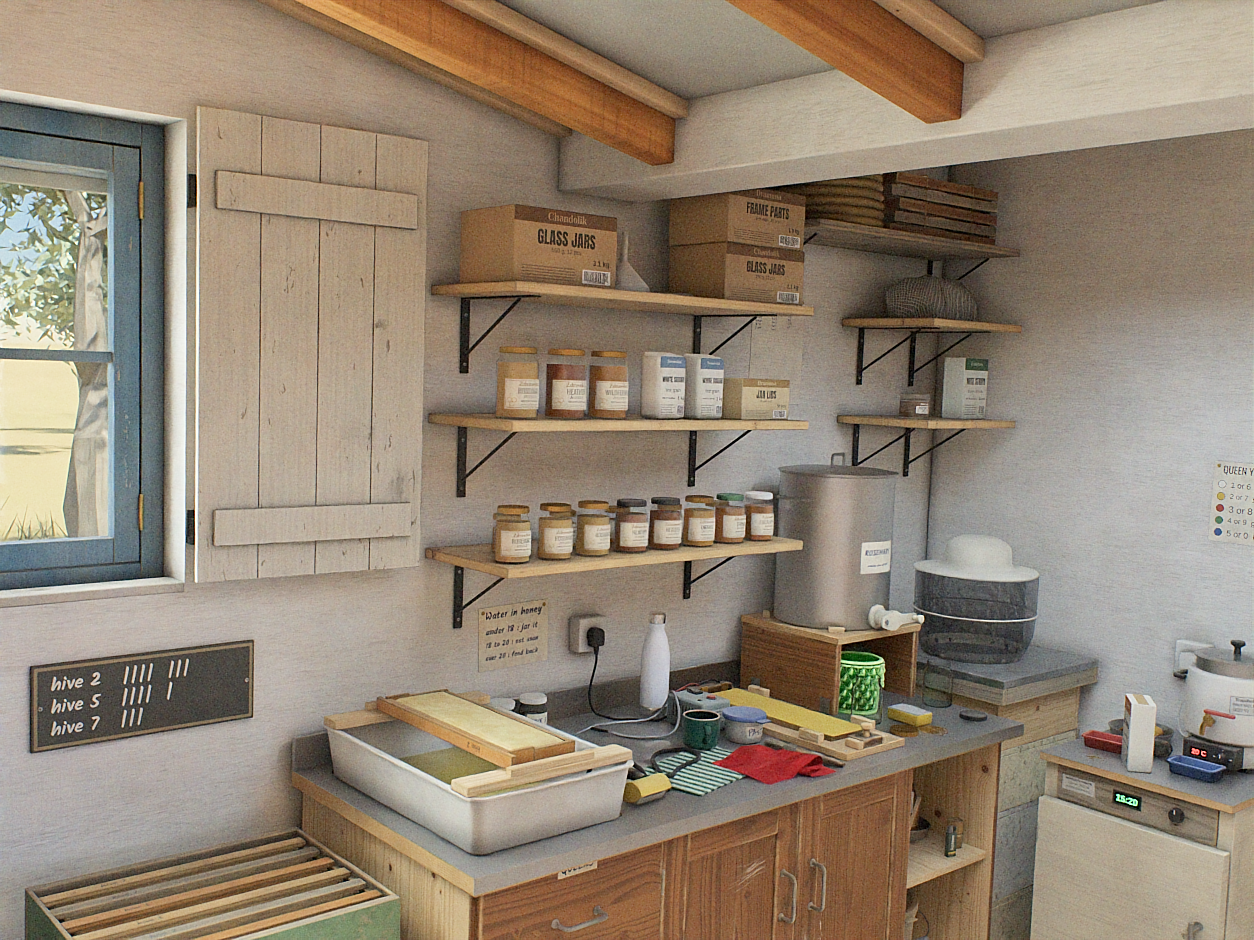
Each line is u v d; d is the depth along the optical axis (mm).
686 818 2389
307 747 2598
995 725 3113
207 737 2489
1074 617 3606
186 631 2442
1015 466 3737
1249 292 3212
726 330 3327
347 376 2539
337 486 2548
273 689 2572
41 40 2183
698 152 2564
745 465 3421
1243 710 2968
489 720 2440
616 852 2278
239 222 2382
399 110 2642
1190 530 3344
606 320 3057
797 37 1889
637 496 3174
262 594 2538
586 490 3064
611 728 2966
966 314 3578
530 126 2862
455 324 2778
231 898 2178
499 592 2921
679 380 2862
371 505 2581
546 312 2937
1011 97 2015
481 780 2179
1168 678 3402
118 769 2381
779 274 3019
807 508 3216
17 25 2157
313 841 2432
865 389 3726
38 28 2178
